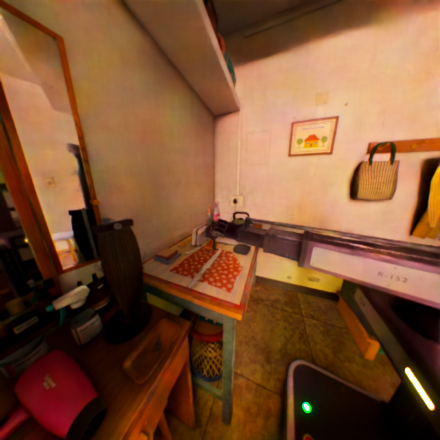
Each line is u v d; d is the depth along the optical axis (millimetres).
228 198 1537
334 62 962
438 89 814
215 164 1500
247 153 1347
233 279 566
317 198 1210
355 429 482
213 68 807
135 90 594
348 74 950
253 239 479
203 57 736
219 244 918
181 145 938
